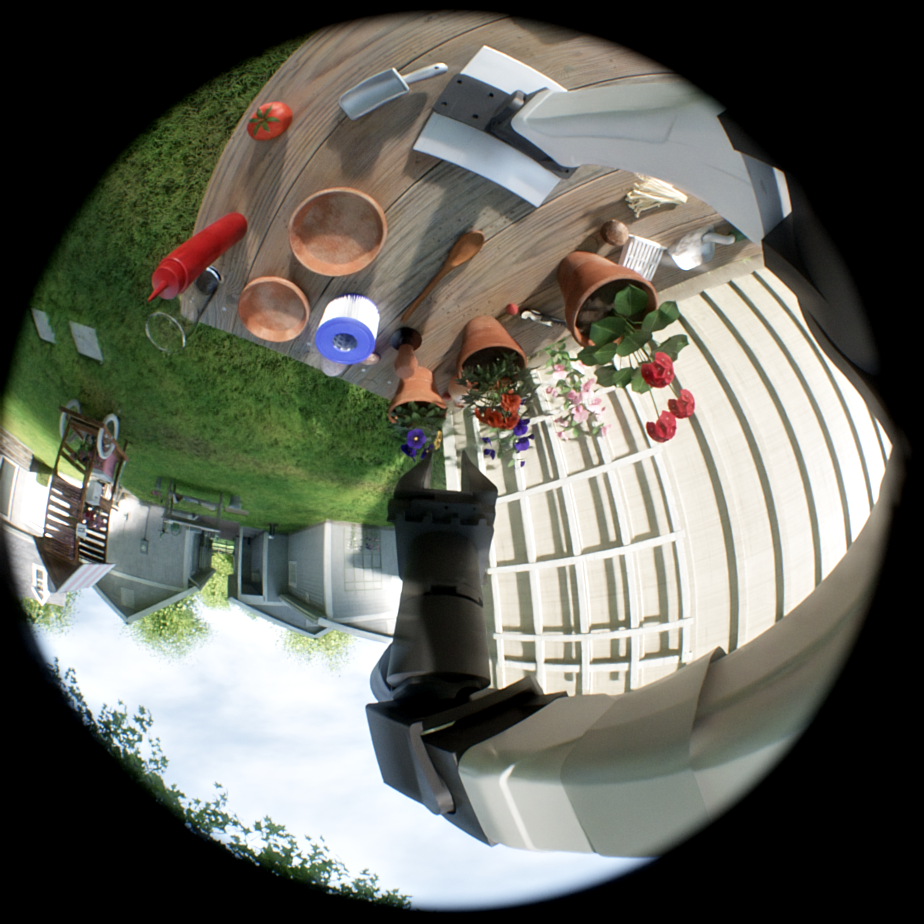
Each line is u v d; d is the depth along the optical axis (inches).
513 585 48.62
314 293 13.79
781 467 16.42
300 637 876.97
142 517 154.22
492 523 7.35
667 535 29.59
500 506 56.06
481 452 61.32
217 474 110.79
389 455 107.76
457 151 6.21
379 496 166.03
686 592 24.58
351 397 69.86
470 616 4.93
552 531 46.26
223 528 333.08
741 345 22.90
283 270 11.45
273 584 290.70
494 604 48.40
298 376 57.99
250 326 13.98
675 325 34.00
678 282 11.75
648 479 35.56
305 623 300.87
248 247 8.96
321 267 11.65
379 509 199.50
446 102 3.32
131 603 102.68
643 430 37.72
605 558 37.67
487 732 2.72
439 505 7.10
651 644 26.38
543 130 2.39
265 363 51.36
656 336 36.68
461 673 3.64
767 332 17.44
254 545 405.39
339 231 9.98
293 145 4.19
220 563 1675.42
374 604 237.45
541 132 2.53
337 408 73.01
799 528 11.49
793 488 13.86
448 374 23.64
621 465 38.02
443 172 7.58
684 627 22.59
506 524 53.84
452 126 4.80
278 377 56.83
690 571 25.79
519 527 51.50
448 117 4.28
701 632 20.76
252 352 46.93
